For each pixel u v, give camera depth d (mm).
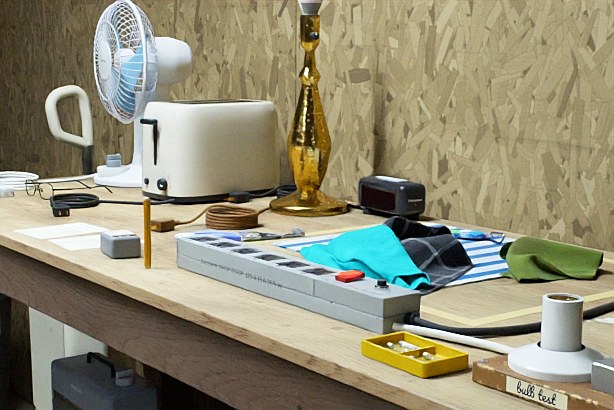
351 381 1073
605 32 1670
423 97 2002
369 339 1120
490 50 1861
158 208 2051
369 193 1981
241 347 1250
